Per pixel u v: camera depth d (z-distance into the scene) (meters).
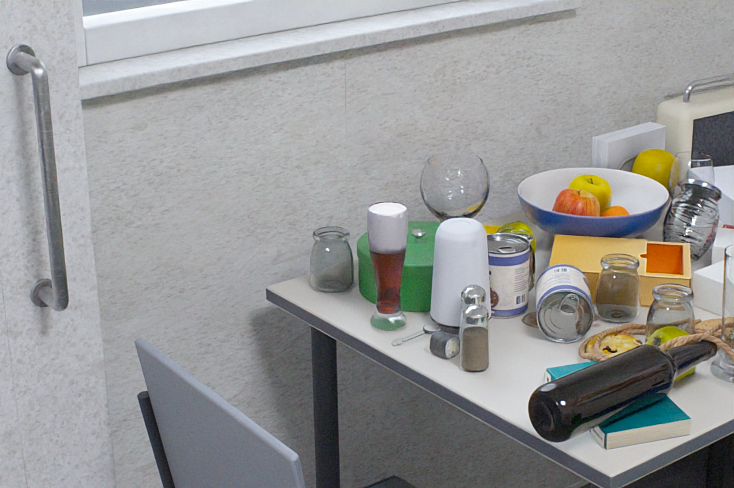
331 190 2.190
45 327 1.774
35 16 1.644
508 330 1.920
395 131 2.233
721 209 2.295
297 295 2.044
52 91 1.686
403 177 2.270
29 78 1.663
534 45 2.360
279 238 2.156
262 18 2.093
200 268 2.084
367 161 2.216
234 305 2.141
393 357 1.852
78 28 1.918
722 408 1.697
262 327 2.186
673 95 2.433
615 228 2.095
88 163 1.921
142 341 1.771
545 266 2.133
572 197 2.145
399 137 2.241
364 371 2.340
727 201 2.271
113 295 2.006
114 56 1.964
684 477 2.968
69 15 1.670
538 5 2.298
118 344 2.035
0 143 1.665
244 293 2.146
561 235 2.114
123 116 1.933
